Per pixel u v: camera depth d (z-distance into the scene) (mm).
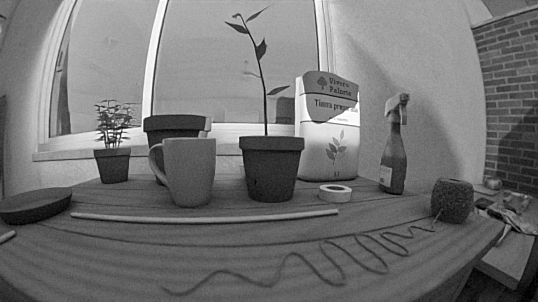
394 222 208
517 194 509
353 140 482
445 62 683
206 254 151
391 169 341
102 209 220
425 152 729
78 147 511
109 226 174
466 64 723
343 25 575
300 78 461
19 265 56
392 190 341
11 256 57
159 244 159
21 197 151
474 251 104
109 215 188
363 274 119
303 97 453
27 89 376
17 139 400
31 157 442
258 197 308
